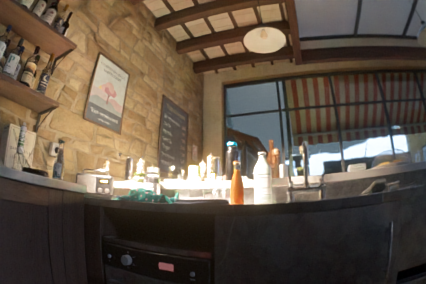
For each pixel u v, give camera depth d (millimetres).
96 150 1657
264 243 618
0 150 816
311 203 602
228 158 1298
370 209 536
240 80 3751
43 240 638
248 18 2622
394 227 492
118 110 1916
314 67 3333
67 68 1387
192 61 3595
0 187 500
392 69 2940
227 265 634
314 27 2915
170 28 2797
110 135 1824
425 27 1113
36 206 645
